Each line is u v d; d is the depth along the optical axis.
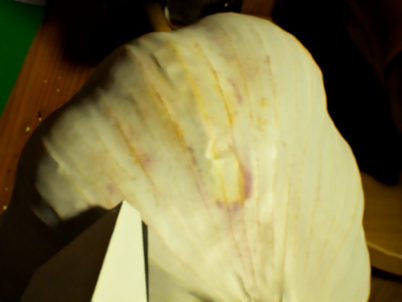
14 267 0.151
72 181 0.143
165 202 0.141
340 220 0.151
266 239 0.144
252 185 0.143
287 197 0.145
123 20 0.580
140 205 0.141
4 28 0.546
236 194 0.143
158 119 0.143
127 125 0.145
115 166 0.143
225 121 0.143
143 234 0.136
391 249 0.490
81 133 0.147
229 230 0.143
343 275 0.152
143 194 0.141
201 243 0.141
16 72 0.567
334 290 0.151
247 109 0.146
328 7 0.604
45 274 0.136
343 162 0.156
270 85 0.148
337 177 0.153
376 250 0.490
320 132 0.152
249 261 0.143
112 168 0.142
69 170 0.144
